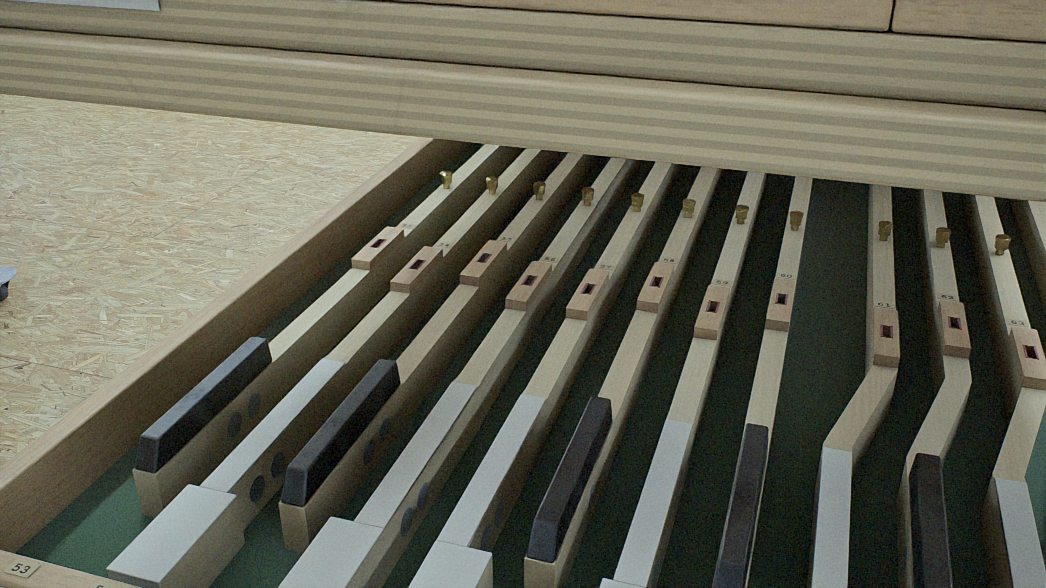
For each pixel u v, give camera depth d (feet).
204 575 1.241
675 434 1.403
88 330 7.780
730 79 0.617
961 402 1.481
